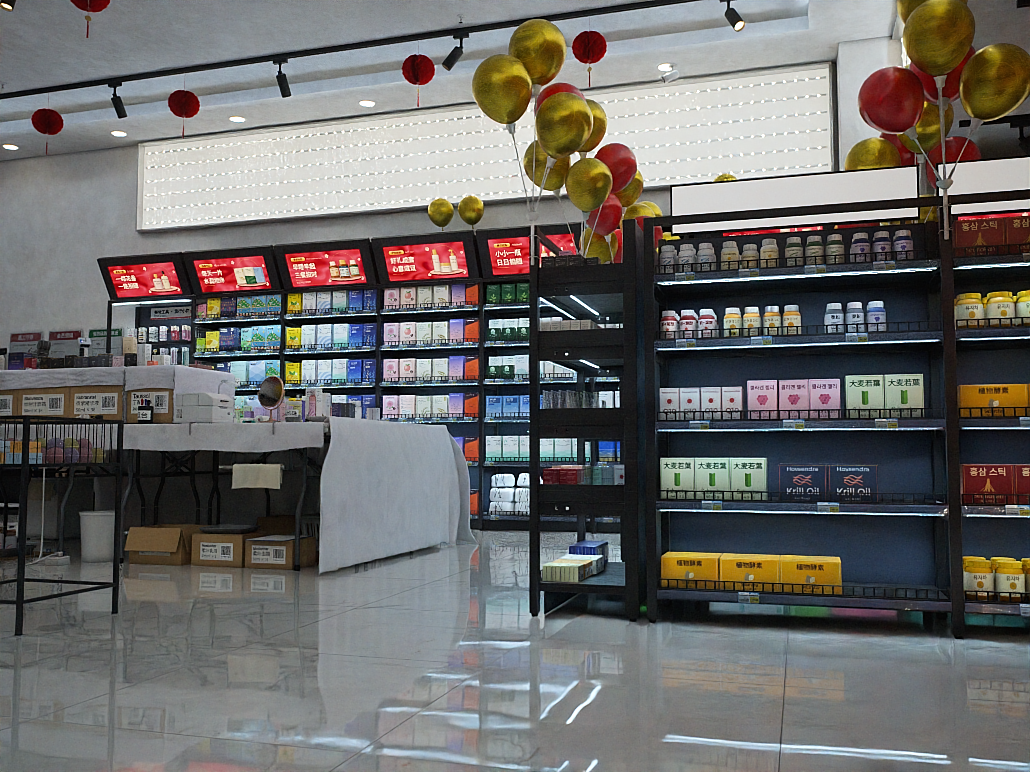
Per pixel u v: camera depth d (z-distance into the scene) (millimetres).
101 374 5271
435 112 8020
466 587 4112
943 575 3298
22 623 3021
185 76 7829
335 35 7063
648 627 3157
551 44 3400
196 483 6757
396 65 7606
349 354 8078
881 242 3134
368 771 1717
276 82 7954
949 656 2703
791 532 3488
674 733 1953
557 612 3458
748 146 7233
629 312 3343
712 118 7331
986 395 3006
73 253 9093
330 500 4533
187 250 8704
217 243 8612
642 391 3473
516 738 1918
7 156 9309
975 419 2983
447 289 7482
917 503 3027
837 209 3155
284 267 7792
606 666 2573
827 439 3472
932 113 3594
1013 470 2978
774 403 3200
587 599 3771
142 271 8190
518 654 2728
